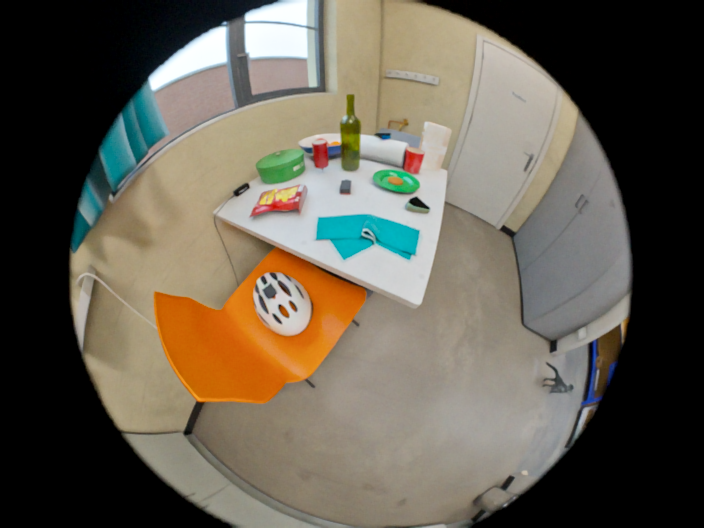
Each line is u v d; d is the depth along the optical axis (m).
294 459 0.527
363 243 0.373
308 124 0.684
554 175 0.588
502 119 0.622
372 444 0.608
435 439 0.585
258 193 0.509
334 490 0.395
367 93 0.895
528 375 0.676
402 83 0.829
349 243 0.373
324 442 0.614
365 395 0.778
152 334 0.325
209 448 0.418
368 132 1.293
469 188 1.412
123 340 0.167
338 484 0.430
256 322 0.557
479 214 1.566
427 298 1.088
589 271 0.271
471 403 0.681
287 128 0.593
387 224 0.404
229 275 0.709
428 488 0.342
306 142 0.647
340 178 0.538
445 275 1.185
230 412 0.644
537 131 0.433
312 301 0.604
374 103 1.072
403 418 0.691
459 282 1.152
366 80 0.765
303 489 0.380
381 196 0.477
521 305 1.014
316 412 0.719
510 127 0.628
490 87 0.426
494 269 1.218
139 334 0.257
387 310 1.049
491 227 1.534
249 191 0.524
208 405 0.631
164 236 0.332
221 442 0.489
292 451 0.560
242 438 0.553
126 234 0.175
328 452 0.576
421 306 1.059
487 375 0.765
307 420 0.688
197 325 0.345
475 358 0.843
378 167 0.596
